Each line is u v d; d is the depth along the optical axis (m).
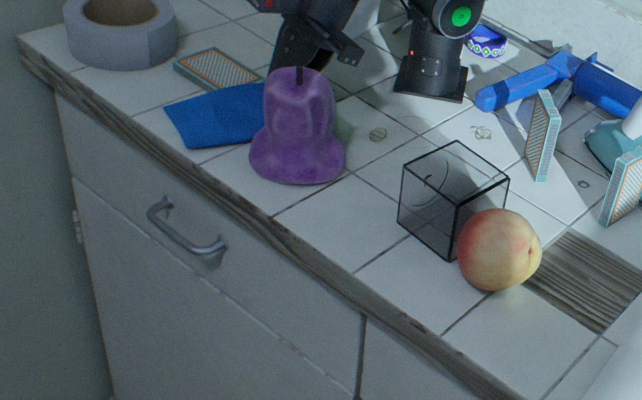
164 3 0.975
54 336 1.204
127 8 0.980
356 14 1.072
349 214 0.830
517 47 1.191
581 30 1.152
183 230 0.961
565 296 0.819
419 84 1.023
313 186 0.851
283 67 0.888
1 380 1.160
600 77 1.071
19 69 0.962
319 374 0.927
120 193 1.012
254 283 0.921
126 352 1.231
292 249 0.803
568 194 0.940
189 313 1.048
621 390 0.721
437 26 0.955
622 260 0.874
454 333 0.738
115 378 1.308
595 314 0.809
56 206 1.097
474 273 0.752
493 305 0.776
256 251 0.888
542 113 0.915
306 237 0.790
